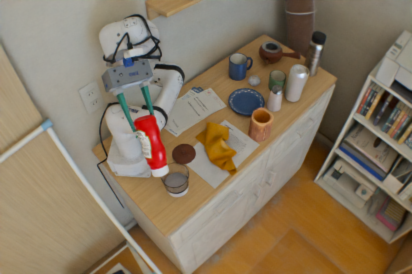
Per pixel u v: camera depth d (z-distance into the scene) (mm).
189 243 1137
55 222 1155
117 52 721
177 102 1234
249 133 1114
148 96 779
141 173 1039
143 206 974
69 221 1225
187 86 1288
